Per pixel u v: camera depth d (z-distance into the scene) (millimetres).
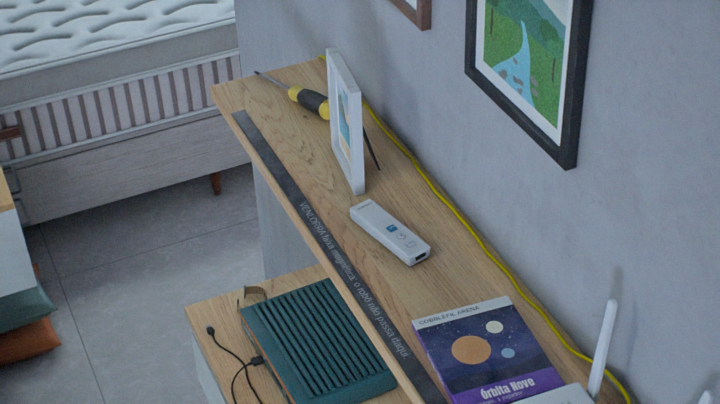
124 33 3429
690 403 1197
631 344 1278
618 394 1337
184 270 3611
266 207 2729
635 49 1104
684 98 1053
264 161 1726
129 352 3329
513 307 1441
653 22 1064
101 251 3698
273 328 2040
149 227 3789
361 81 1855
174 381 3232
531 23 1263
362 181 1643
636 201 1182
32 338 3270
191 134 3687
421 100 1643
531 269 1464
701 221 1084
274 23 2222
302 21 2054
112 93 3481
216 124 3707
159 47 3454
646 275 1206
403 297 1481
